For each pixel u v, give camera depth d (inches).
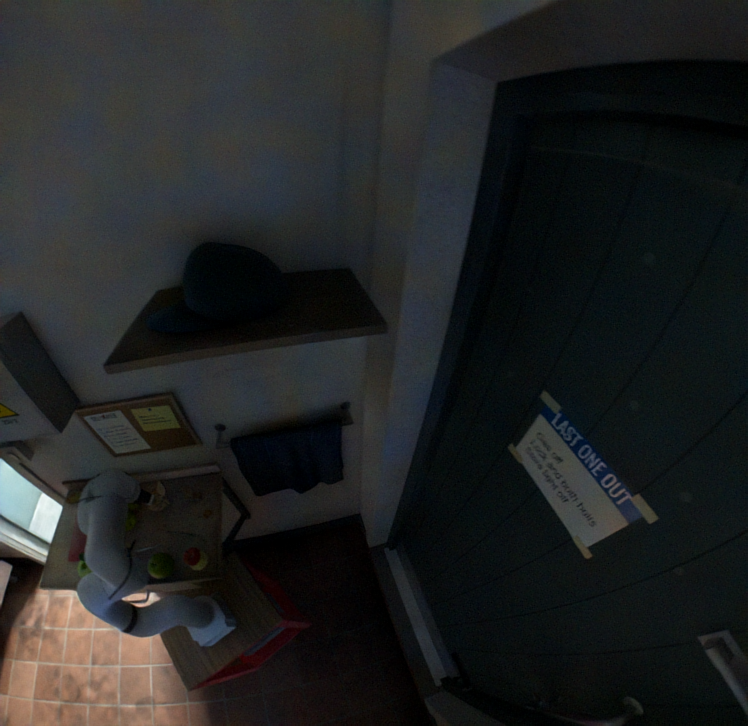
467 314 20.03
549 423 15.62
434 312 21.73
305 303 18.60
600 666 10.54
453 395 25.66
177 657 19.97
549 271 14.06
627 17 3.64
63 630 28.52
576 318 12.96
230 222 18.87
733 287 5.88
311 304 18.54
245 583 29.20
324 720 30.50
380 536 56.30
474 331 21.18
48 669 21.08
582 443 13.35
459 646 31.42
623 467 10.98
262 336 15.08
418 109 12.81
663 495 8.91
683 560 7.58
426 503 37.18
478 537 24.84
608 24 4.28
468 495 26.03
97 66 8.30
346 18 12.00
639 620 8.98
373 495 42.40
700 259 6.80
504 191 14.46
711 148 5.18
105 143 11.57
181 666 19.31
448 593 33.41
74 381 20.28
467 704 26.67
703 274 6.82
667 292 8.31
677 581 7.62
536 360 16.17
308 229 21.54
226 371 27.07
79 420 22.23
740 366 5.99
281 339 15.20
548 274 14.17
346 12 11.70
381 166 19.37
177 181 15.43
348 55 13.84
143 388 24.26
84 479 27.66
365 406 37.15
